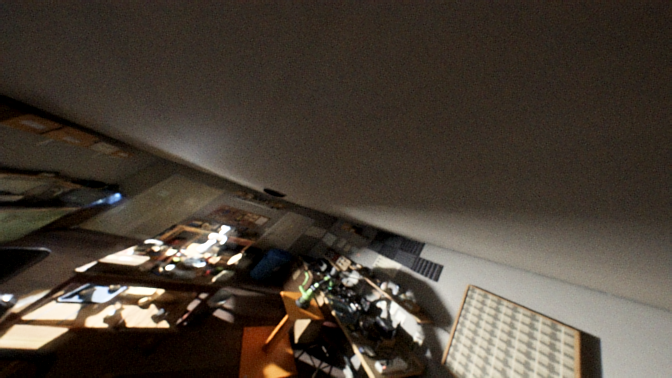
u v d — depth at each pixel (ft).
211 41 0.444
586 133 0.360
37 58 0.959
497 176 0.624
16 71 1.391
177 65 0.595
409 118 0.483
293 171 1.703
